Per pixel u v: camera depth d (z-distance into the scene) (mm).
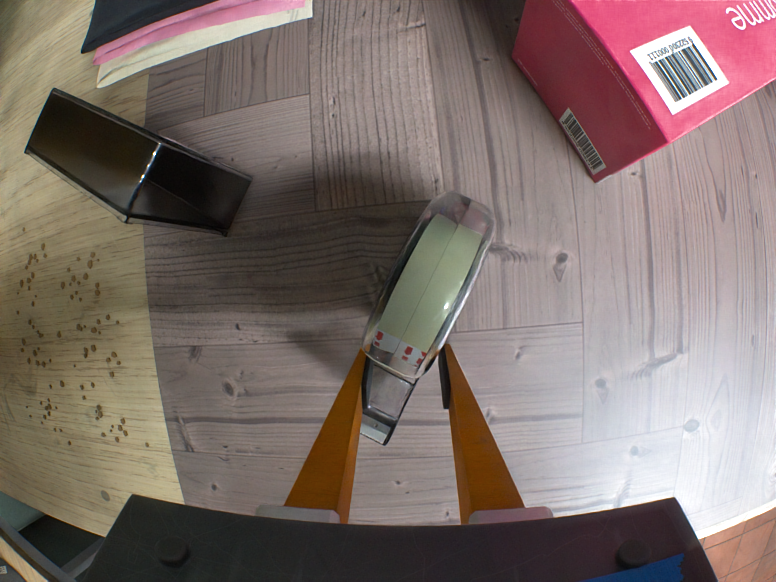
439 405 219
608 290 206
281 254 224
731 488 201
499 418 216
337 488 102
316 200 220
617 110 139
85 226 240
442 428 220
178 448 240
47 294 248
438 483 222
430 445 221
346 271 220
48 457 261
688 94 116
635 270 203
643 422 207
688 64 115
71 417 253
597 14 118
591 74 140
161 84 227
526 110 204
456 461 130
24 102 246
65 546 870
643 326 204
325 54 214
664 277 201
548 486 215
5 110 250
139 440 245
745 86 111
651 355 204
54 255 246
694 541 56
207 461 238
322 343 224
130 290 238
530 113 204
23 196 248
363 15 210
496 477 105
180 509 70
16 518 796
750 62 110
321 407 226
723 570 1048
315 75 216
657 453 207
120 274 238
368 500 227
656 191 199
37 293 250
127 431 246
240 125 222
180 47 215
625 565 55
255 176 223
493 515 89
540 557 61
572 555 60
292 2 203
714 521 203
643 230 201
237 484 236
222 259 228
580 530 65
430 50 208
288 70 217
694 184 195
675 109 117
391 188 215
